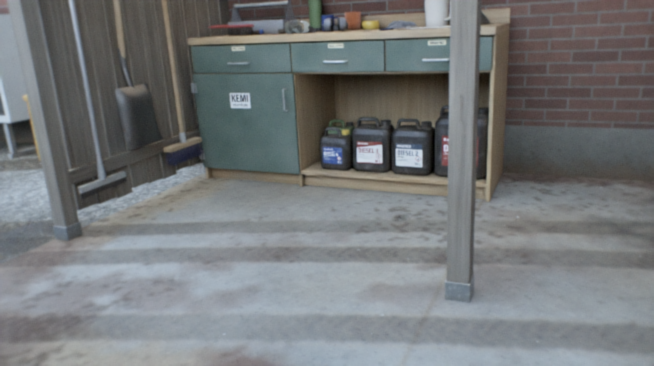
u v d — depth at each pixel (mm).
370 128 3160
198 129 3604
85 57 2760
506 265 2183
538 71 3189
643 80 2994
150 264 2359
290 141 3268
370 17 3454
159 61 3251
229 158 3482
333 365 1609
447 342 1694
